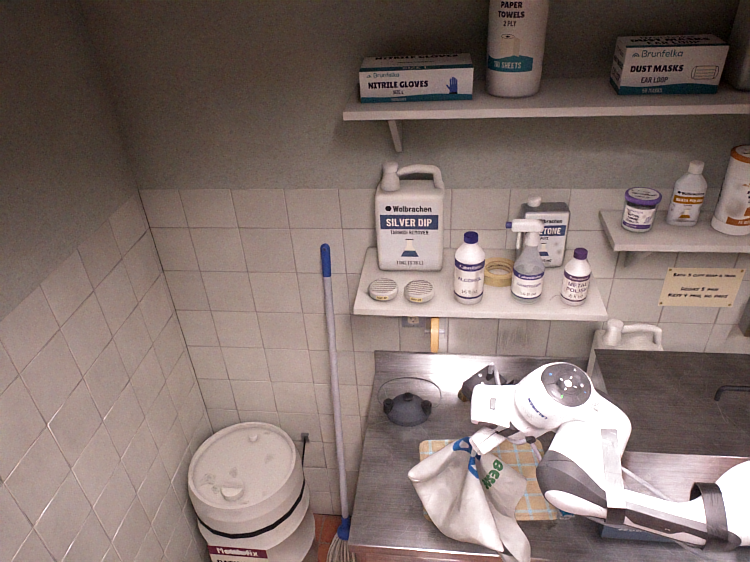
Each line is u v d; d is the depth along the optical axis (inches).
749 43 44.56
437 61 49.30
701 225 55.73
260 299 71.58
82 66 54.38
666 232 55.03
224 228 66.27
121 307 61.81
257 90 56.59
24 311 47.54
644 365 54.71
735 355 55.13
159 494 71.02
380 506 58.34
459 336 71.24
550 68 52.28
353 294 69.46
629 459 47.40
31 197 48.06
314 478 91.01
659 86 46.59
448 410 68.49
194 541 81.65
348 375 77.27
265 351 76.55
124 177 61.86
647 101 45.80
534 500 57.71
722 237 53.71
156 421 69.90
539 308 54.13
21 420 47.48
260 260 68.20
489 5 46.37
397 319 70.86
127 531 63.93
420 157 58.57
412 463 62.48
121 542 62.77
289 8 51.97
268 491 72.68
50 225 50.44
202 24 53.64
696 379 52.83
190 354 78.49
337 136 58.33
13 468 46.71
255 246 67.14
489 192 59.88
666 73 45.97
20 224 46.89
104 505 59.44
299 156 60.05
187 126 59.61
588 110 45.63
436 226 56.93
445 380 72.67
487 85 49.21
